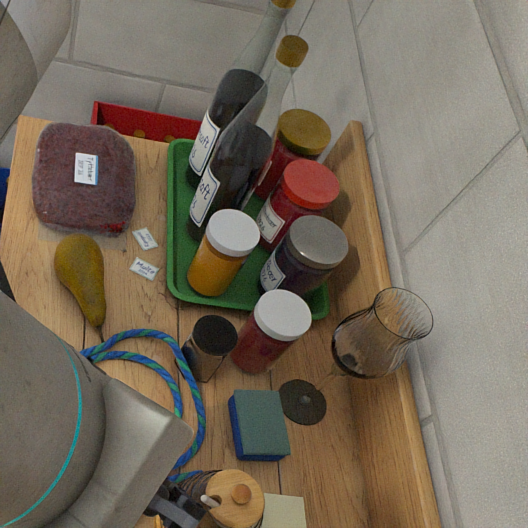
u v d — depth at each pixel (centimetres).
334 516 75.8
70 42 143.3
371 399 79.1
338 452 80.0
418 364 74.1
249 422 75.7
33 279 83.7
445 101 75.7
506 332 61.3
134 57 145.5
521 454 57.7
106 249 88.3
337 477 78.3
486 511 61.0
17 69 22.1
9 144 170.2
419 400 72.9
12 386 17.9
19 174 91.6
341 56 105.4
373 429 77.8
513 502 57.9
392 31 90.1
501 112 66.0
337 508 76.4
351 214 90.4
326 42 112.2
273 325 73.5
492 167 66.3
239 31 138.7
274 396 78.0
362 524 76.0
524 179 61.7
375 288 81.5
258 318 74.2
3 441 18.2
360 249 86.6
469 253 67.9
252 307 85.4
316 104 112.9
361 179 89.2
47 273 84.5
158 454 24.4
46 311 81.7
